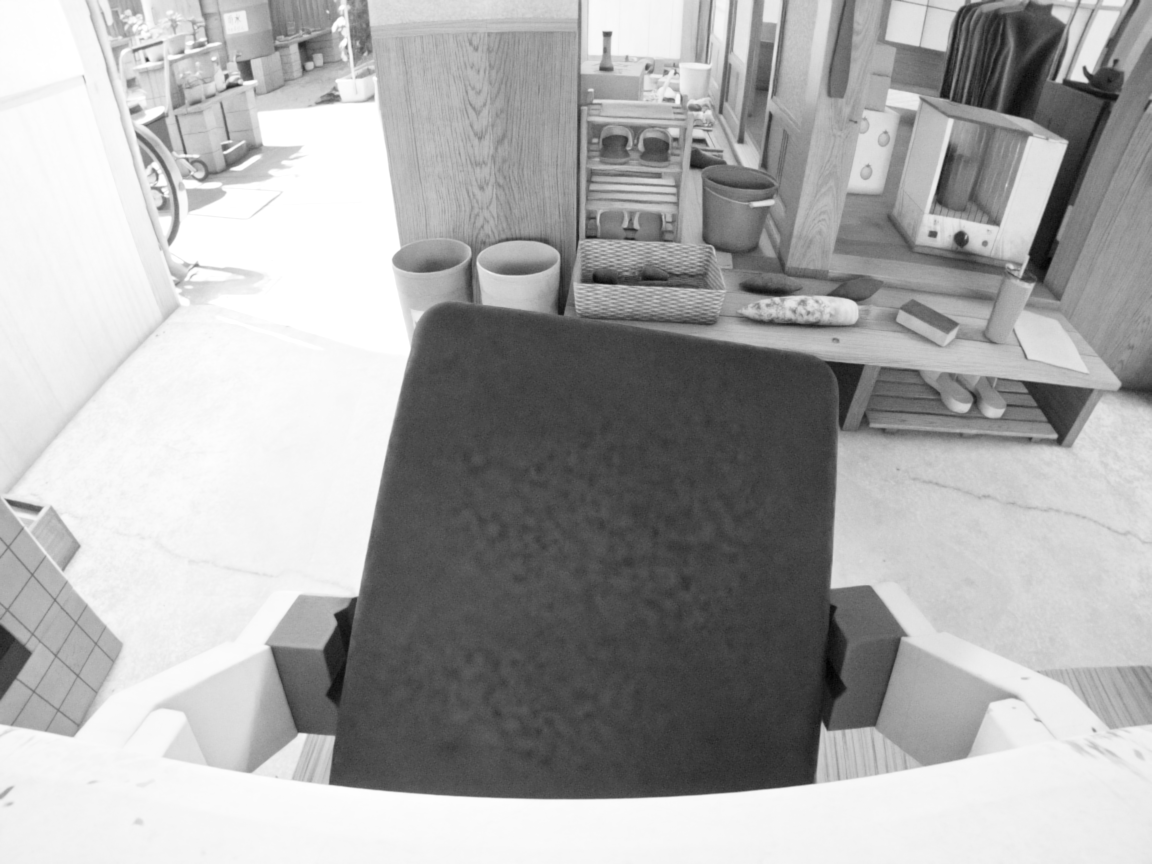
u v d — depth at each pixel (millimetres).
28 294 1399
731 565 84
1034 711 59
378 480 1443
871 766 303
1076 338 1490
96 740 58
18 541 811
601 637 80
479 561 83
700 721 77
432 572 83
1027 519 1317
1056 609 1115
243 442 1542
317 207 2824
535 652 80
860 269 1673
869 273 1656
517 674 79
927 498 1385
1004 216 1663
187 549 1266
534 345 93
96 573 1196
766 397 91
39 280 1433
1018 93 2902
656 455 88
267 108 4877
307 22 6681
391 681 78
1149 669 325
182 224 2779
